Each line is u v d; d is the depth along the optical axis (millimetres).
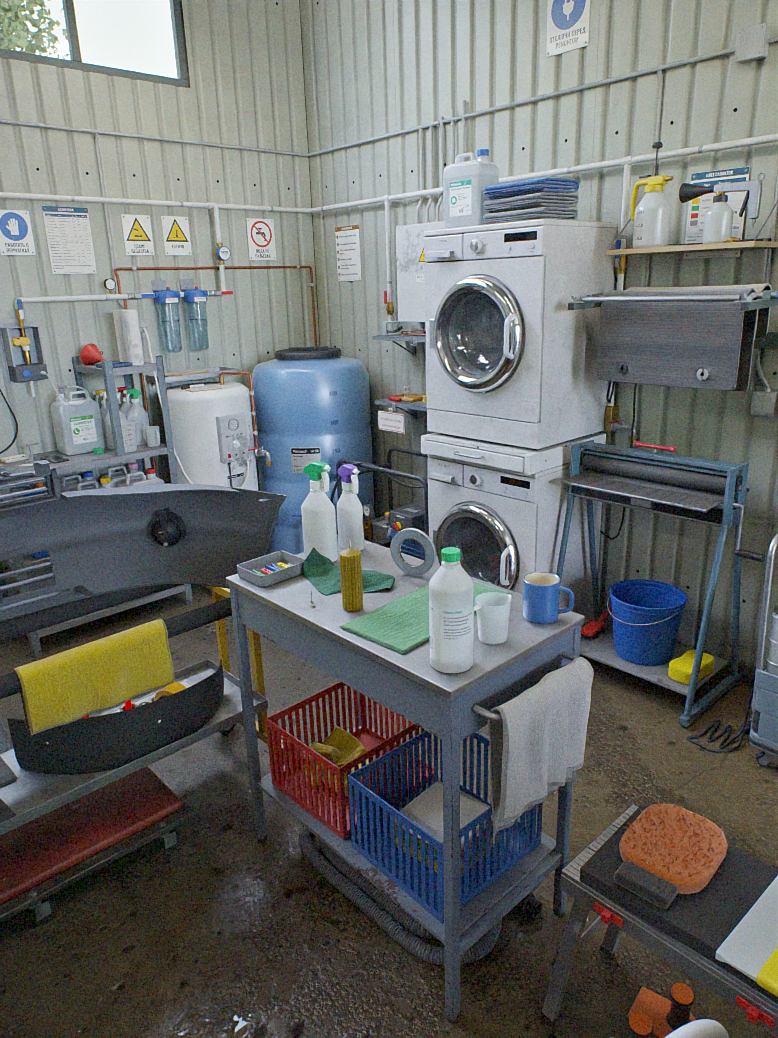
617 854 1449
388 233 3810
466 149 3384
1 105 3129
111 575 2240
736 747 2510
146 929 1884
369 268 4042
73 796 1921
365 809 1754
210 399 3575
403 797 1939
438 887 1595
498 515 3056
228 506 2180
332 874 1993
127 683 1961
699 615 3071
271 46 3916
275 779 2093
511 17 3066
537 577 1648
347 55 3798
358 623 1616
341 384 3838
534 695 1440
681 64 2598
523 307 2716
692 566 3030
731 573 2925
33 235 3325
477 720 1441
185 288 3854
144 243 3659
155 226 3683
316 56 3967
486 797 1960
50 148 3291
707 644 3061
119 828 2074
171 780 2455
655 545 3145
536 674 1558
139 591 2289
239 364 4169
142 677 1987
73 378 3561
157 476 3966
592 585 3241
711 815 2215
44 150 3284
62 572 2164
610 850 1459
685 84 2622
